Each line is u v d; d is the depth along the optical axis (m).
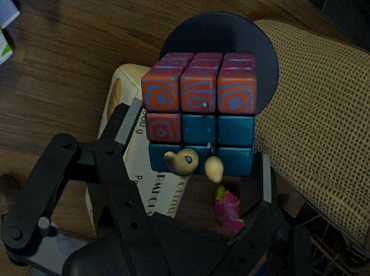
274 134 0.349
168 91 0.162
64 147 0.126
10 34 0.329
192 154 0.171
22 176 0.422
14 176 0.416
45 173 0.115
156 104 0.167
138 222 0.113
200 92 0.159
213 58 0.192
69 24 0.361
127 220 0.112
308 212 2.700
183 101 0.163
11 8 0.296
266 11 0.477
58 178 0.116
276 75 0.259
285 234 0.152
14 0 0.310
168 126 0.171
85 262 0.100
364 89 0.263
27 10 0.326
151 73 0.166
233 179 0.622
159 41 0.426
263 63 0.256
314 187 0.302
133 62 0.424
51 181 0.114
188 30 0.255
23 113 0.384
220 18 0.245
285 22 0.399
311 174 0.308
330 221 0.294
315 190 0.301
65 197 0.472
